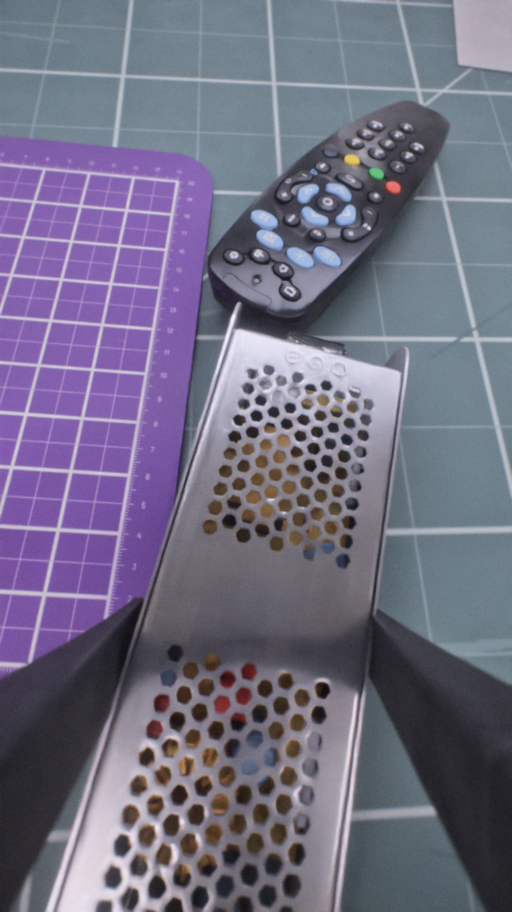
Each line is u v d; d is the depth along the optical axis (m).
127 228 0.212
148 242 0.210
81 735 0.088
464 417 0.190
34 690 0.077
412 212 0.231
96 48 0.261
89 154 0.227
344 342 0.200
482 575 0.167
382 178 0.212
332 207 0.188
